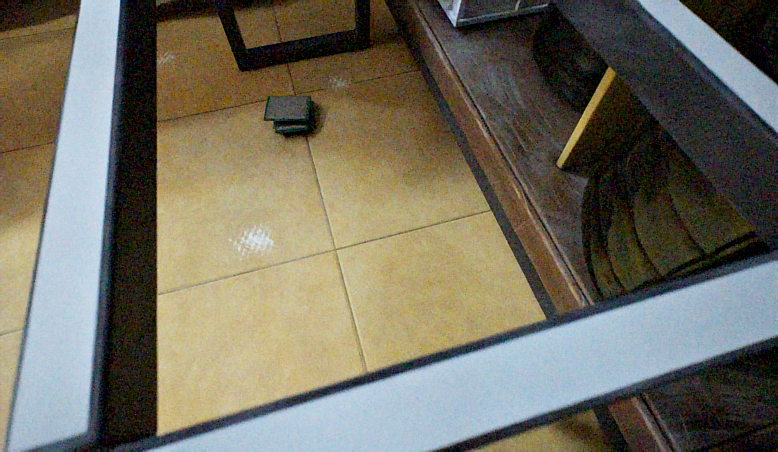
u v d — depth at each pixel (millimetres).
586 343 85
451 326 441
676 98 141
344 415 79
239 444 76
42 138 587
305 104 579
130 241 108
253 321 445
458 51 420
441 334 437
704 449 237
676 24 142
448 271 474
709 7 232
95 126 119
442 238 497
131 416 89
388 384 82
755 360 216
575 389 81
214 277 473
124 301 98
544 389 81
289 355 426
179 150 573
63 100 125
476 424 78
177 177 548
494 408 79
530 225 320
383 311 450
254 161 562
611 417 288
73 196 106
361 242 495
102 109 122
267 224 509
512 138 358
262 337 436
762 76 128
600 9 164
